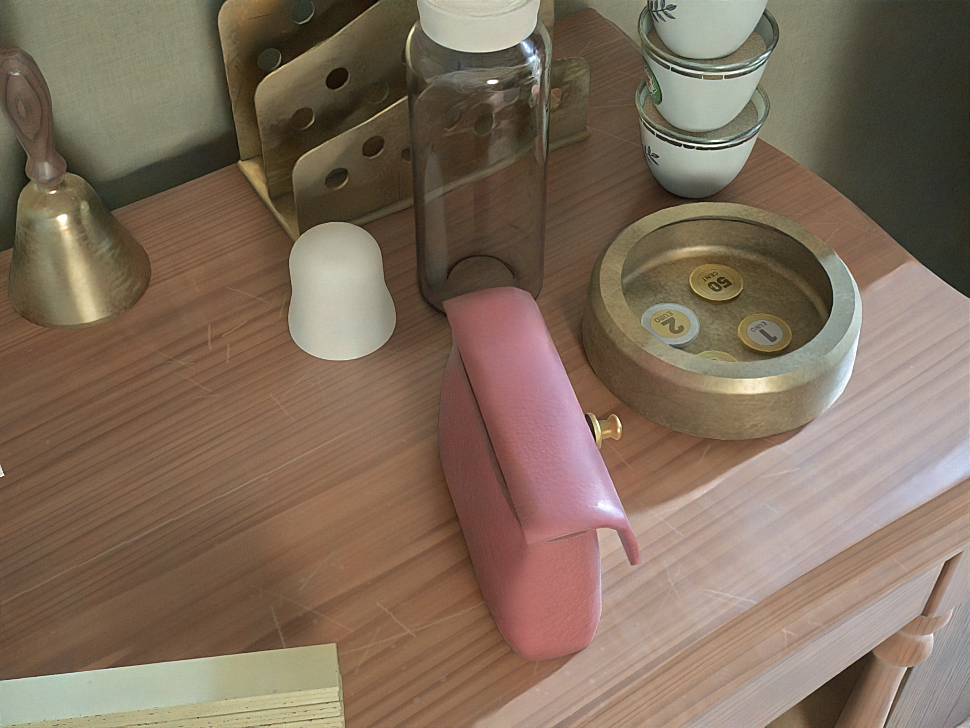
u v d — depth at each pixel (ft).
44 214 1.862
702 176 2.072
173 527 1.705
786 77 3.293
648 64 1.977
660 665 1.572
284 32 2.073
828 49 3.327
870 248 2.070
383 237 2.085
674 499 1.736
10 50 1.719
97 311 1.942
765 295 1.951
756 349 1.866
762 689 1.859
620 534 1.514
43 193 1.868
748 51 1.967
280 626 1.605
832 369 1.767
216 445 1.797
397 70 2.097
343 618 1.613
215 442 1.801
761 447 1.797
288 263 2.044
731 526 1.707
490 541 1.502
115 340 1.931
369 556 1.675
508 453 1.451
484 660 1.574
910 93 3.704
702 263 1.998
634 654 1.580
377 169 2.055
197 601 1.629
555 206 2.137
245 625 1.606
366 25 2.007
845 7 3.258
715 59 1.946
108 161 2.247
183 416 1.832
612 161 2.216
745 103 2.008
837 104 3.512
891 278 2.023
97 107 2.169
